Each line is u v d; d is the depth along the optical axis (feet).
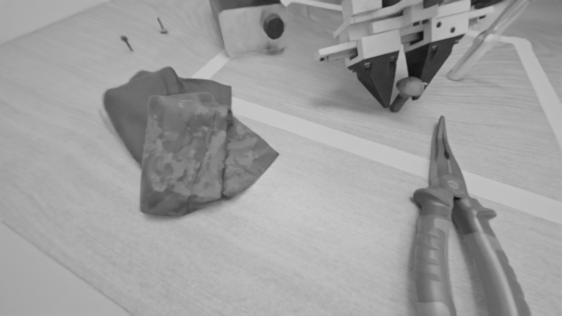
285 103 0.843
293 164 0.671
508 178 0.648
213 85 0.819
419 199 0.569
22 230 0.542
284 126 0.768
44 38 1.135
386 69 0.676
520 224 0.564
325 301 0.460
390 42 0.630
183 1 1.464
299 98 0.863
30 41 1.115
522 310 0.385
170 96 0.655
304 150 0.704
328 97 0.868
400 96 0.752
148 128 0.599
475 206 0.522
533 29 1.261
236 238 0.536
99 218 0.562
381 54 0.641
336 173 0.653
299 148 0.709
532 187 0.631
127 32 1.186
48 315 0.320
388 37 0.626
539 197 0.611
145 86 0.676
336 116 0.802
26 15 1.132
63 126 0.758
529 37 1.199
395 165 0.672
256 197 0.603
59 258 0.505
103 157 0.679
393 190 0.620
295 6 1.431
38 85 0.895
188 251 0.517
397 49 0.639
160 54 1.052
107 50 1.069
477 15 0.671
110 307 0.427
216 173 0.566
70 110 0.807
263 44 1.046
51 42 1.111
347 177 0.645
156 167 0.561
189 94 0.696
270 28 0.932
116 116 0.628
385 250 0.523
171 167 0.570
